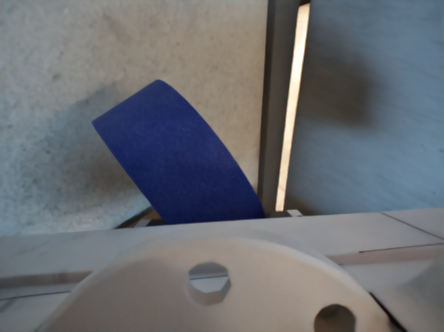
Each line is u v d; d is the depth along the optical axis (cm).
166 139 12.9
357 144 31.2
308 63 31.0
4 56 17.4
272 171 42.7
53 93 20.0
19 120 19.3
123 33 21.3
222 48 27.9
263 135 38.0
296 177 40.0
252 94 33.7
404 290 5.1
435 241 7.7
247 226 9.8
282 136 40.2
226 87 30.5
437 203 28.0
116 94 23.0
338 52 28.3
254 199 14.0
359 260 7.4
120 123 13.6
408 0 22.6
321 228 9.3
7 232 22.1
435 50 22.8
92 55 20.5
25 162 20.7
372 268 7.1
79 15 18.9
